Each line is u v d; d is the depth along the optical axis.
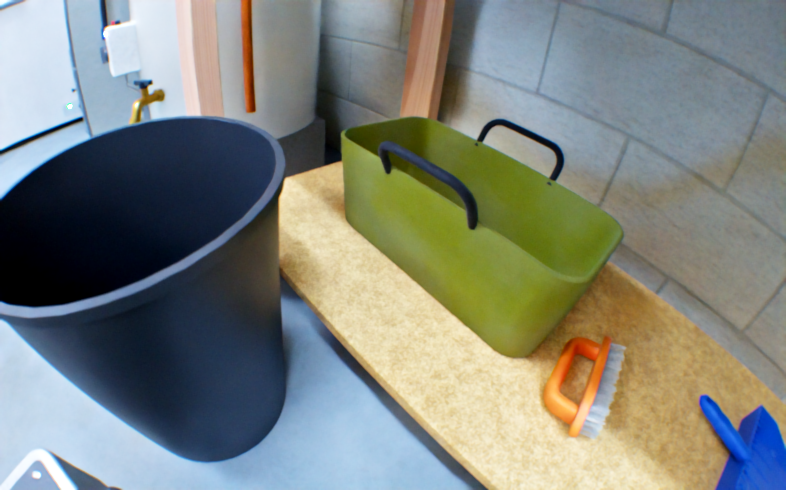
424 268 0.476
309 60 0.786
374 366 0.401
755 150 0.320
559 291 0.314
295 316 0.670
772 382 0.353
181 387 0.266
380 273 0.521
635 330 0.456
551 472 0.300
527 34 0.573
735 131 0.340
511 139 0.712
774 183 0.306
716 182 0.399
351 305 0.470
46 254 0.316
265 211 0.252
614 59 0.466
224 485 0.413
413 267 0.497
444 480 0.447
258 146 0.364
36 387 0.453
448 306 0.466
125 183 0.407
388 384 0.385
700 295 0.477
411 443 0.493
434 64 0.688
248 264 0.262
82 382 0.224
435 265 0.453
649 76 0.429
